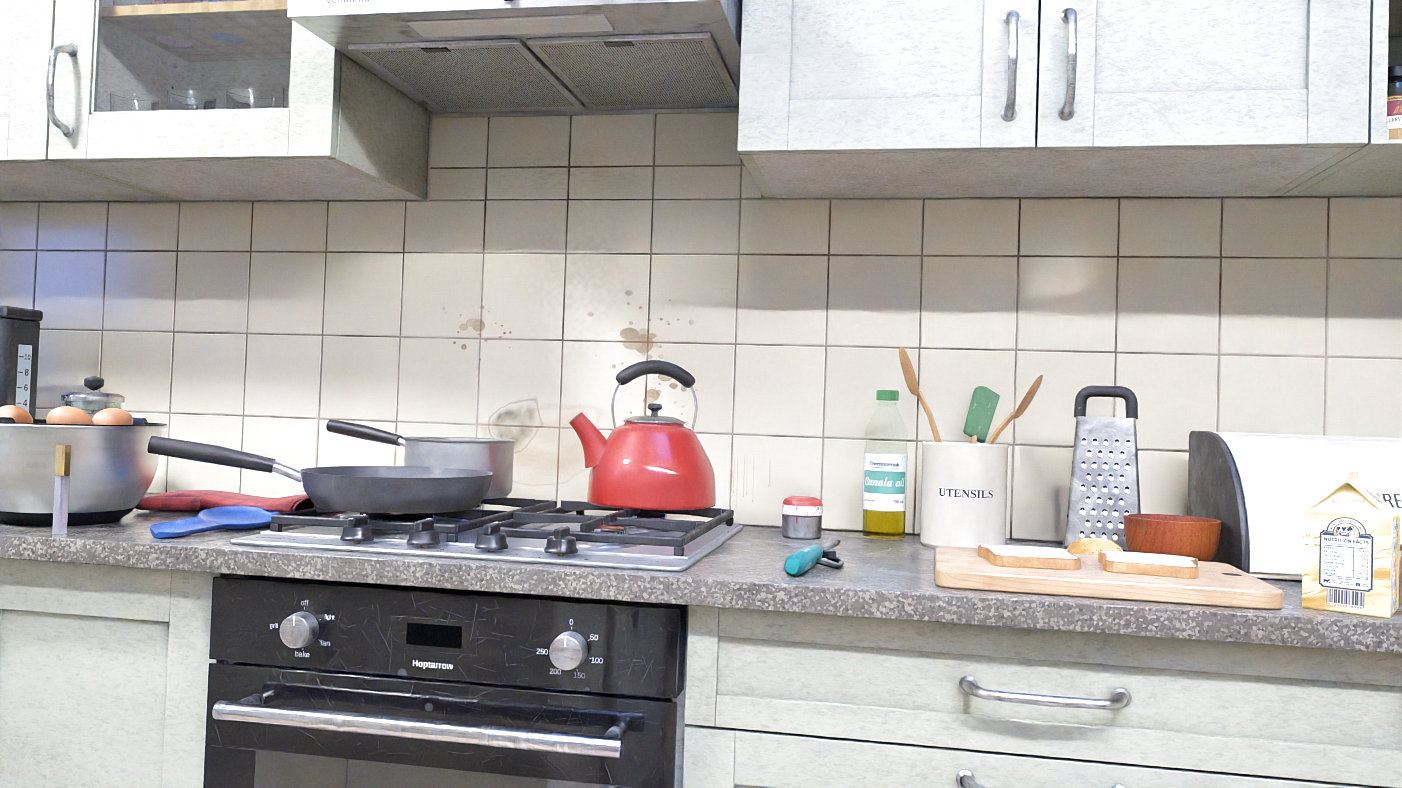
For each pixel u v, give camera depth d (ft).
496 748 4.110
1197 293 5.463
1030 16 4.626
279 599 4.299
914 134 4.703
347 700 4.231
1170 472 5.461
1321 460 4.593
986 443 5.343
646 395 5.978
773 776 3.983
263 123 5.295
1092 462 5.052
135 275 6.609
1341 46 4.392
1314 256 5.368
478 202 6.205
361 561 4.175
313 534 4.581
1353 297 5.327
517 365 6.129
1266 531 4.423
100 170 5.735
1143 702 3.776
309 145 5.244
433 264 6.243
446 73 5.432
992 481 5.035
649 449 5.158
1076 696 3.818
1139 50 4.564
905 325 5.730
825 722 3.954
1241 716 3.716
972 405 5.444
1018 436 5.606
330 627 4.254
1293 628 3.550
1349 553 3.660
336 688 4.241
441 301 6.227
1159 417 5.478
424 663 4.174
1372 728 3.638
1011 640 3.841
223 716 4.111
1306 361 5.357
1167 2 4.549
